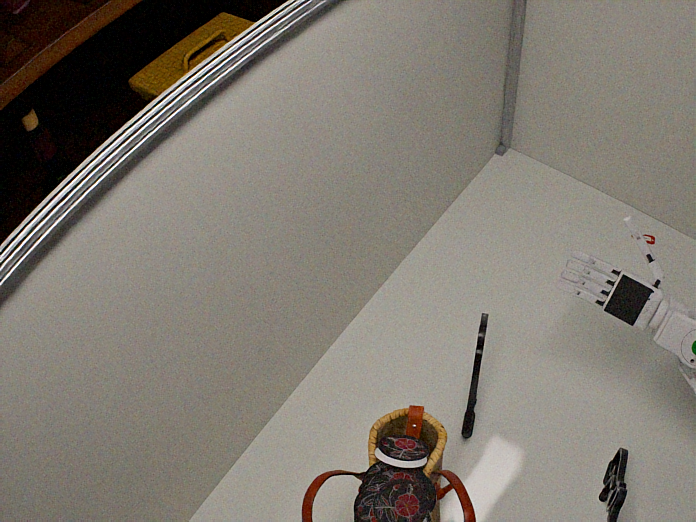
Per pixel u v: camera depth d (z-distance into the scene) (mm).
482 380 1188
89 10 545
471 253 1340
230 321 878
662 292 1003
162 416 833
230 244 792
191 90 571
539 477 1089
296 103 761
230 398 981
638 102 1179
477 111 1272
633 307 1021
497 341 1231
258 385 1044
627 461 1101
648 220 1390
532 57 1251
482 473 1094
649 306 1012
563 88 1268
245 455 1109
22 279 510
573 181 1450
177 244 699
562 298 1282
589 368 1199
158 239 666
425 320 1256
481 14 1059
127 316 678
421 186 1223
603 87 1204
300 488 1079
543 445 1120
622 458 1009
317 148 854
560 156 1428
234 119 677
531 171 1465
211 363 885
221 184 717
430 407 1160
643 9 1008
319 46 737
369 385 1183
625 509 1054
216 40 881
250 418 1075
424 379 1190
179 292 745
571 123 1331
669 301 1013
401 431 985
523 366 1203
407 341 1232
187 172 655
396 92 958
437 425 922
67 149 1011
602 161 1362
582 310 1267
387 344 1228
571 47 1173
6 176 909
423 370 1199
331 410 1157
